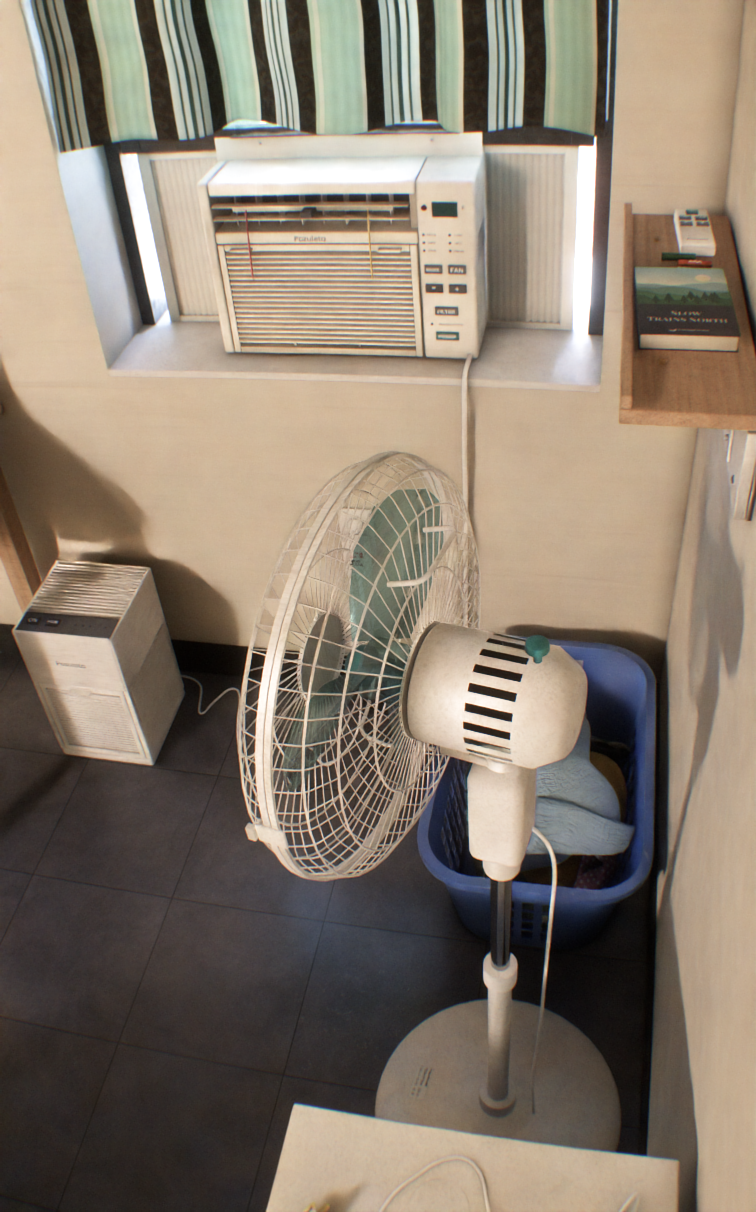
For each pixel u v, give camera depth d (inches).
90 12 59.44
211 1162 62.42
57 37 59.80
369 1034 68.34
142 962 73.59
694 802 54.49
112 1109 65.37
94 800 85.12
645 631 81.27
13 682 96.31
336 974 71.89
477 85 57.82
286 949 73.66
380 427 73.43
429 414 71.88
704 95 53.76
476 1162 39.71
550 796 69.23
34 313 72.45
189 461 78.97
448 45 56.92
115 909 77.11
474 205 63.54
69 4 58.82
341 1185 39.42
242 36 61.41
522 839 41.71
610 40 58.98
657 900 69.18
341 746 87.55
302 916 75.62
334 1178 39.65
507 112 59.52
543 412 69.90
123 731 84.95
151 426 77.40
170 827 82.54
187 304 78.74
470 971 71.26
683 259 50.40
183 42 59.63
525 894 63.81
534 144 64.66
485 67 57.04
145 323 79.57
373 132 65.42
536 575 79.70
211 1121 64.46
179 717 91.42
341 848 79.88
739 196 51.15
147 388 75.09
